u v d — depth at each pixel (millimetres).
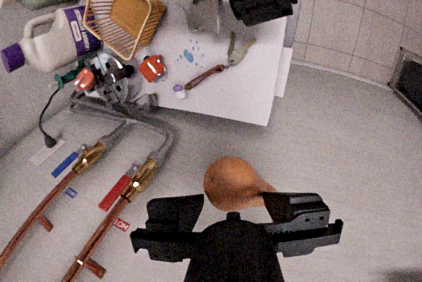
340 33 851
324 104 589
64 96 596
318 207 115
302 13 875
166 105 479
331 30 866
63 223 249
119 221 265
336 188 309
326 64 1015
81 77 347
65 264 195
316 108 561
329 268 198
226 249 81
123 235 248
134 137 440
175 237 130
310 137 436
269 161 373
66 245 220
